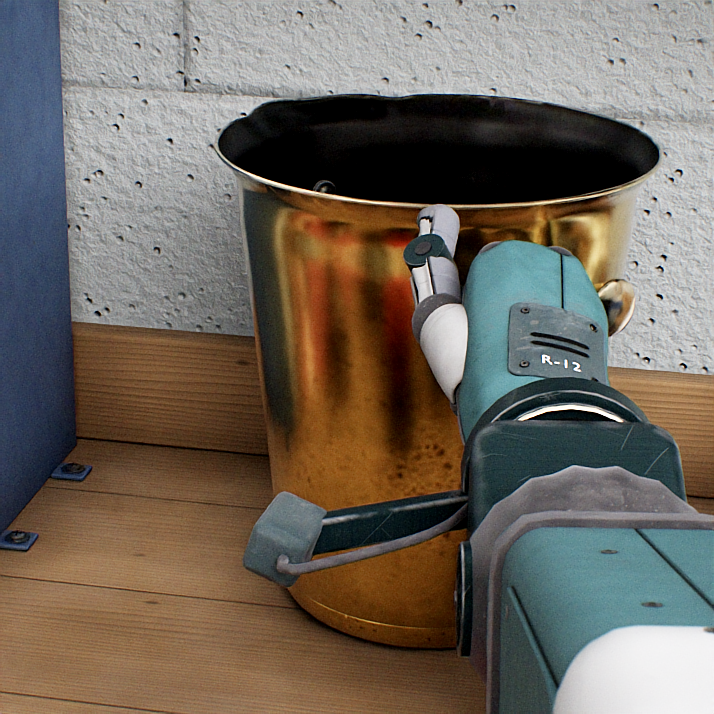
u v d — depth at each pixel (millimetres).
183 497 1033
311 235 794
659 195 1006
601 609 336
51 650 873
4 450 977
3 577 940
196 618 904
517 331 626
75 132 1061
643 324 1034
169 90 1043
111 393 1090
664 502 494
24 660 864
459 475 826
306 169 928
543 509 491
